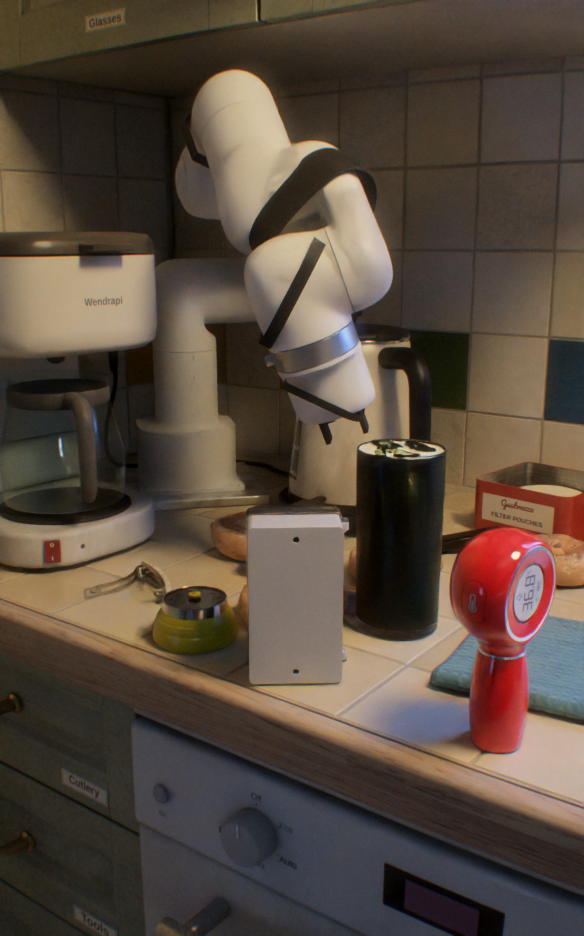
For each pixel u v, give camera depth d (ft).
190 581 2.898
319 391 2.627
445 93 3.617
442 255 3.771
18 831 3.123
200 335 3.691
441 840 2.001
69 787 2.873
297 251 2.467
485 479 3.388
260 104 2.783
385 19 2.792
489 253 3.650
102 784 2.764
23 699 2.932
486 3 2.560
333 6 2.671
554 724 2.039
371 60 3.466
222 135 2.741
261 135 2.705
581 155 3.353
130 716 2.614
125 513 3.139
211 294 3.656
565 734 1.997
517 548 1.794
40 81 3.856
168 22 3.046
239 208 2.632
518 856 1.770
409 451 2.420
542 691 2.093
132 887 2.784
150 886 2.655
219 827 2.394
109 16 3.193
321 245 2.456
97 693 2.686
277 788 2.240
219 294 3.667
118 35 3.189
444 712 2.094
